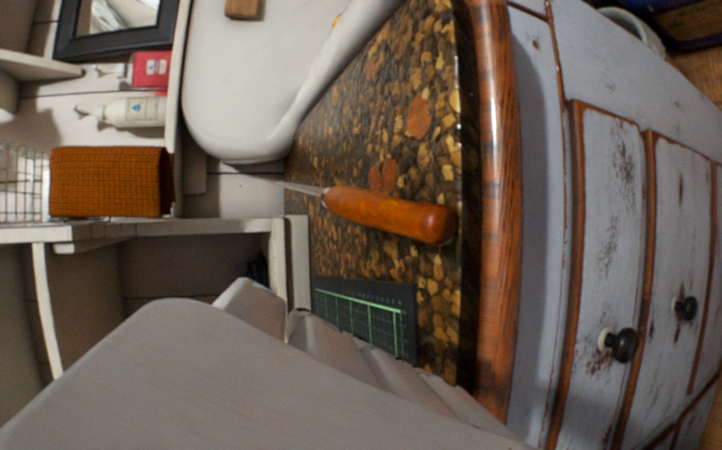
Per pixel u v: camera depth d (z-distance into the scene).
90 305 0.460
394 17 0.231
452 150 0.179
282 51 0.625
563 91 0.255
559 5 0.254
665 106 0.344
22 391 0.466
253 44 0.609
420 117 0.207
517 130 0.175
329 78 0.421
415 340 0.217
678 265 0.351
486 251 0.181
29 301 0.542
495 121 0.172
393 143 0.244
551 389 0.271
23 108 0.520
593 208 0.259
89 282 0.465
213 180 0.711
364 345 0.101
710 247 0.435
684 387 0.421
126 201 0.336
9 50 0.439
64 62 0.542
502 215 0.175
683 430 0.465
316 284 0.474
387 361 0.083
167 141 0.556
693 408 0.473
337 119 0.370
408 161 0.225
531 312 0.251
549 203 0.251
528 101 0.238
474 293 0.182
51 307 0.334
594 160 0.257
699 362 0.445
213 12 0.579
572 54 0.260
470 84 0.174
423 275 0.212
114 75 0.602
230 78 0.600
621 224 0.280
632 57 0.307
